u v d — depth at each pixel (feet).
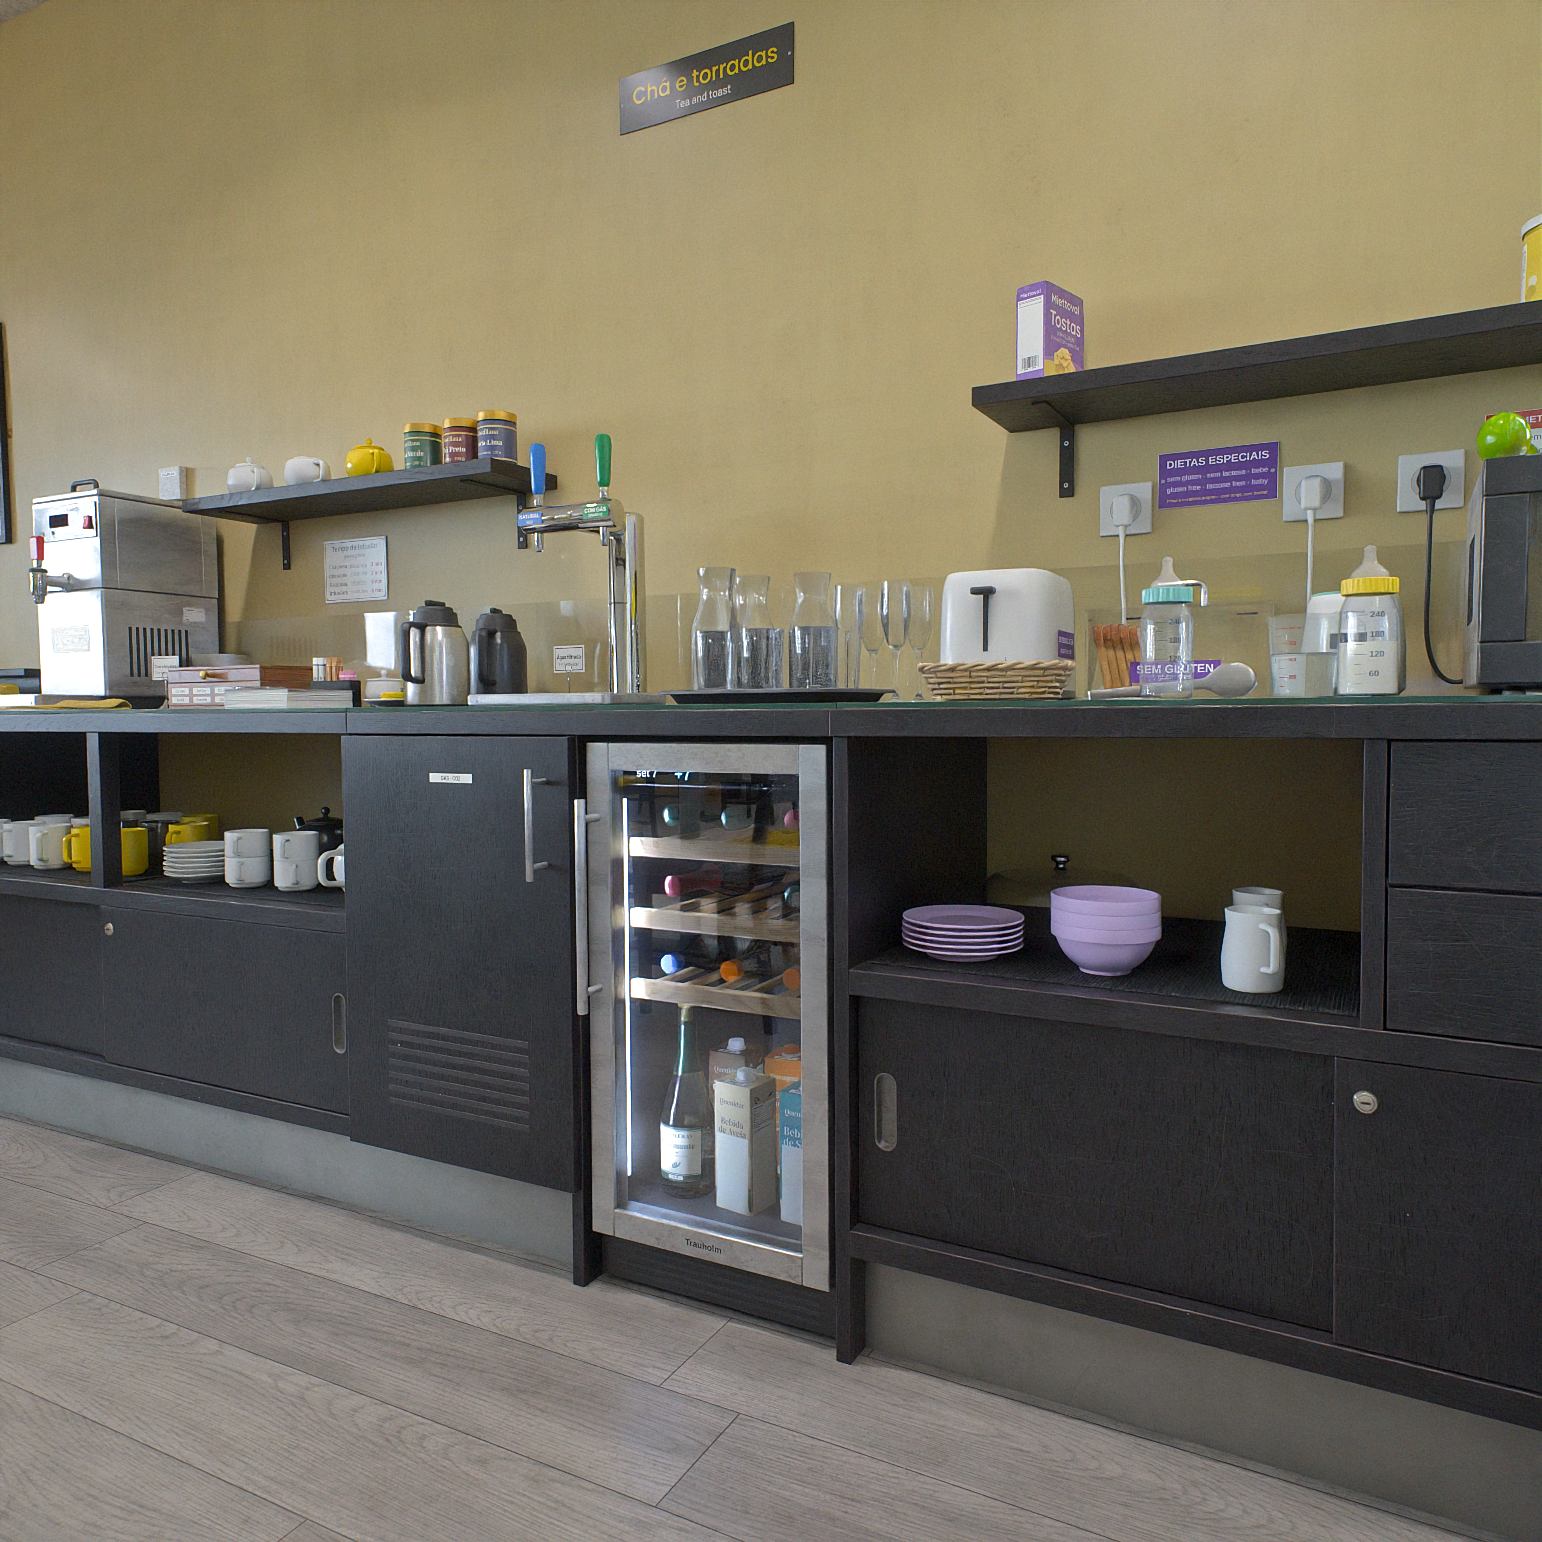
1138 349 6.243
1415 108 5.599
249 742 9.841
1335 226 5.777
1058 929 4.904
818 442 7.172
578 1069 5.788
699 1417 4.783
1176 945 5.487
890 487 6.958
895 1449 4.572
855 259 6.999
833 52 7.007
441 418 8.641
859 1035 5.141
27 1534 4.193
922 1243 4.991
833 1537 4.100
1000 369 6.606
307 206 9.197
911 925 5.240
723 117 7.385
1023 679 4.723
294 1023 6.816
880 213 6.910
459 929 6.065
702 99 7.440
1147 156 6.180
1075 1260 4.724
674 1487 4.363
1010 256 6.550
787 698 5.503
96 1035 7.868
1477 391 5.526
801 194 7.150
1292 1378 4.429
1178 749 6.237
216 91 9.625
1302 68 5.819
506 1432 4.702
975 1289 5.020
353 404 9.067
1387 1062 4.077
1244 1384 4.513
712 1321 5.519
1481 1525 4.160
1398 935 4.042
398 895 6.265
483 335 8.410
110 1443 4.687
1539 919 3.847
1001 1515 4.207
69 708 7.973
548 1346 5.321
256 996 6.966
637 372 7.789
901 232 6.852
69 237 10.657
